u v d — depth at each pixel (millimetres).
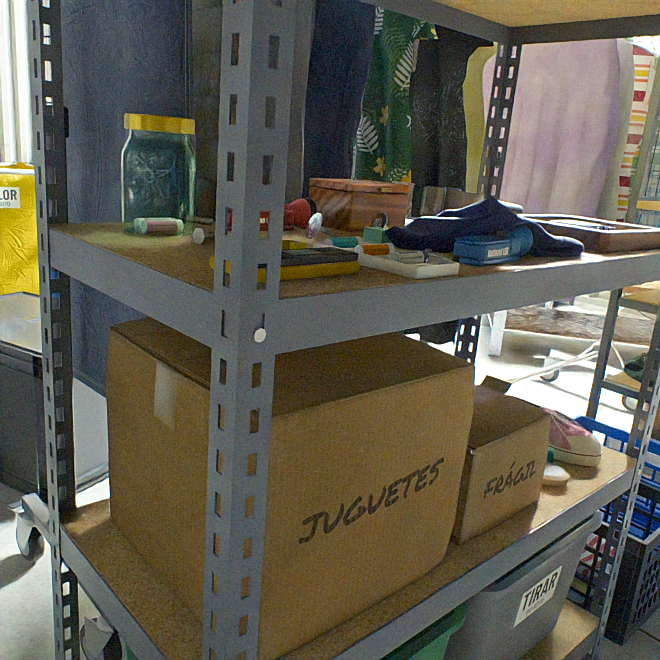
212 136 1027
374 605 734
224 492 507
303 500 605
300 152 1073
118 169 992
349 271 595
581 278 814
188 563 681
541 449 957
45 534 1340
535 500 992
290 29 428
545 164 1919
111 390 794
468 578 813
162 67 884
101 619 1141
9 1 2698
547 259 802
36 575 1430
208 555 539
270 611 620
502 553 862
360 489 654
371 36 1120
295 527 609
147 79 901
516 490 923
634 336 3300
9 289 2591
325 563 650
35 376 1605
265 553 596
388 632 715
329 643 673
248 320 467
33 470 1703
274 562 607
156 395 694
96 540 810
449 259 721
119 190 996
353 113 1162
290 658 650
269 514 584
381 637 707
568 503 995
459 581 799
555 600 1160
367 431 640
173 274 536
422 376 686
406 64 1289
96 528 835
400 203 973
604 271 854
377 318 566
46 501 1694
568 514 986
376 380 661
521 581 970
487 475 853
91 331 1149
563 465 1120
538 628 1149
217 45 978
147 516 747
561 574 1131
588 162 1819
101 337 1125
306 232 815
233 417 483
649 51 1990
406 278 603
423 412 696
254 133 430
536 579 1051
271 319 481
